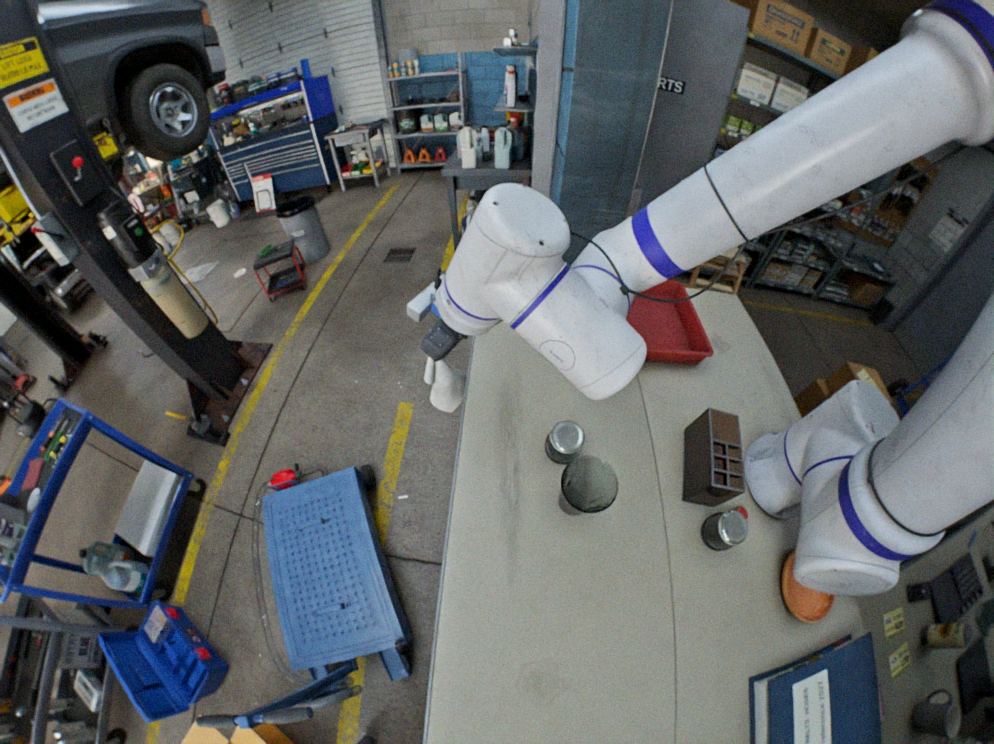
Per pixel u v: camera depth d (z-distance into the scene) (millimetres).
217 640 846
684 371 694
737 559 416
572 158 649
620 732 260
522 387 674
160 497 1053
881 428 268
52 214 510
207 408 1672
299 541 1094
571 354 320
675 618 370
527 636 375
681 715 261
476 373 699
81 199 596
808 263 2123
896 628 242
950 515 97
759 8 826
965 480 84
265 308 2340
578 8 384
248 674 779
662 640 350
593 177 680
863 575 184
